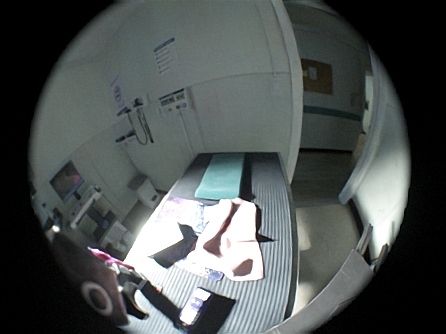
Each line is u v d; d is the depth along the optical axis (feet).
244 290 0.544
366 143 1.473
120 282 0.349
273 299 0.397
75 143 1.873
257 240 0.941
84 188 2.261
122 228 2.964
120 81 2.309
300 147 6.239
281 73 1.534
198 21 1.116
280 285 0.492
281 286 0.481
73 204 1.628
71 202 1.556
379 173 1.029
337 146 5.059
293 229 0.925
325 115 4.459
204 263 0.776
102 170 3.179
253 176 1.741
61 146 1.247
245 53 1.492
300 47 2.783
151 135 3.210
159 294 0.496
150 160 4.202
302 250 2.203
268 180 1.600
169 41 1.488
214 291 0.570
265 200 1.330
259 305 0.383
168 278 0.675
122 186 4.165
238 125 2.482
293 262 0.641
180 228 1.156
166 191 5.304
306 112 4.850
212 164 2.098
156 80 2.207
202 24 1.170
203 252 0.843
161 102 2.396
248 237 0.913
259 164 1.957
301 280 1.434
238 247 0.918
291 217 1.048
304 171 4.941
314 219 2.865
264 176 1.688
